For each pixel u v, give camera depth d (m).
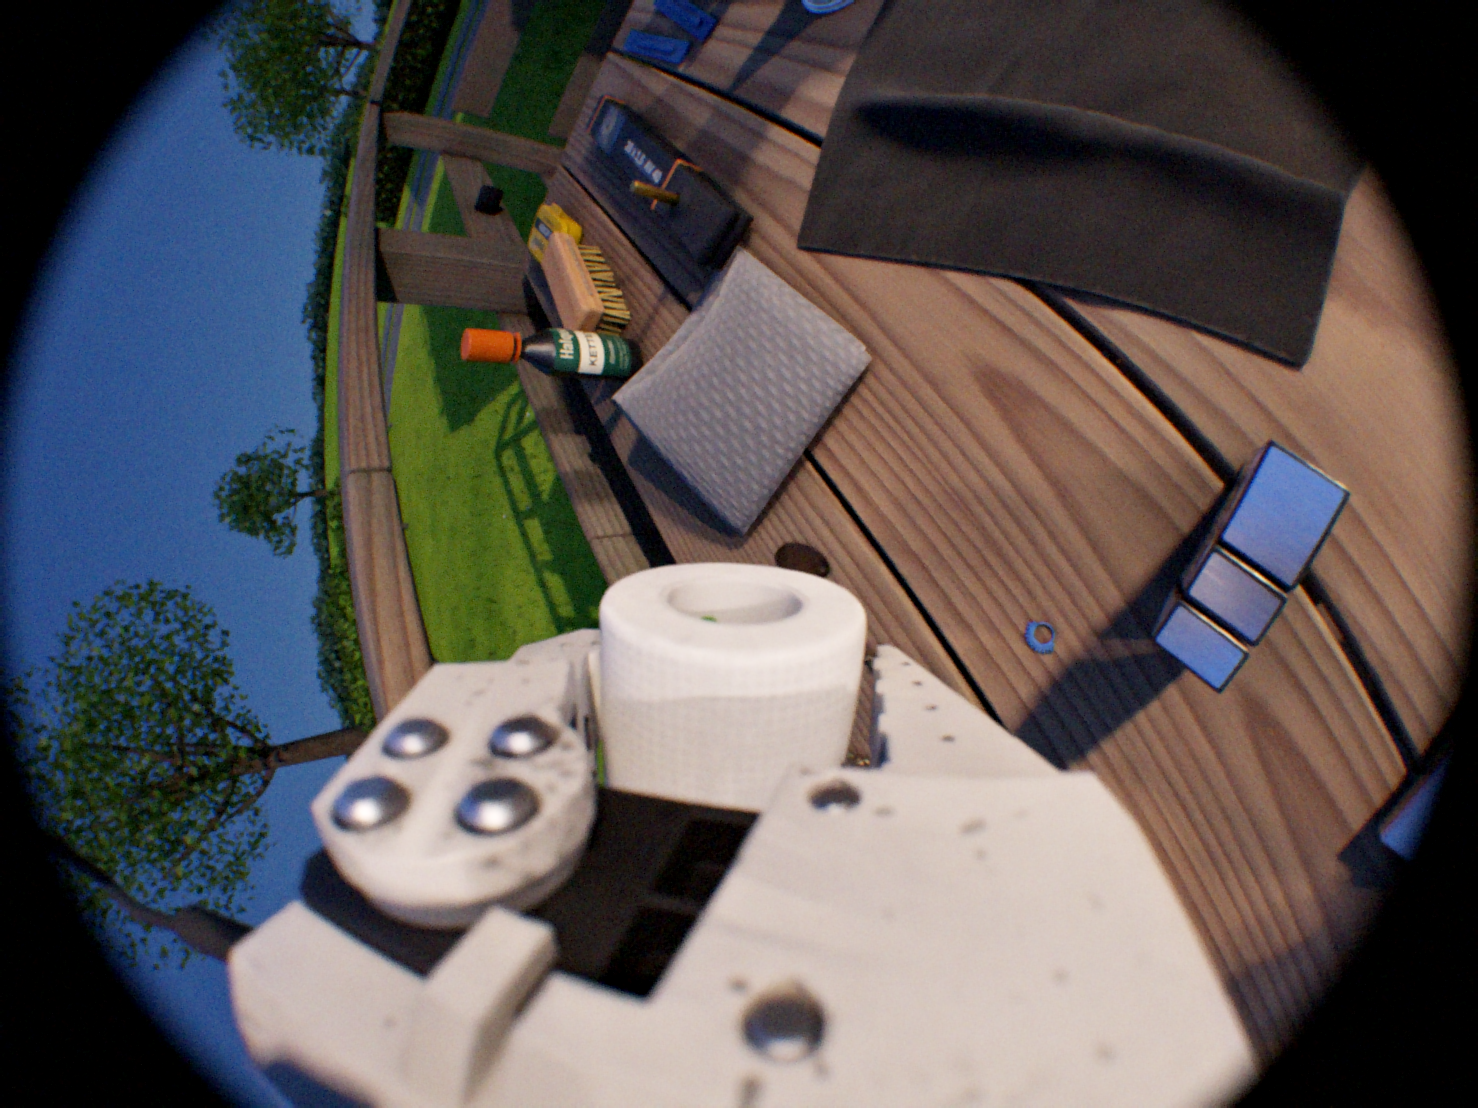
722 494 0.297
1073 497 0.178
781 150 0.261
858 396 0.247
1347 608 0.105
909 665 0.089
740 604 0.101
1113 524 0.168
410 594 0.247
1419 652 0.085
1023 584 0.196
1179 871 0.145
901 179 0.210
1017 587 0.198
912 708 0.070
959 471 0.213
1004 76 0.163
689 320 0.323
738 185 0.289
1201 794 0.142
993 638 0.208
